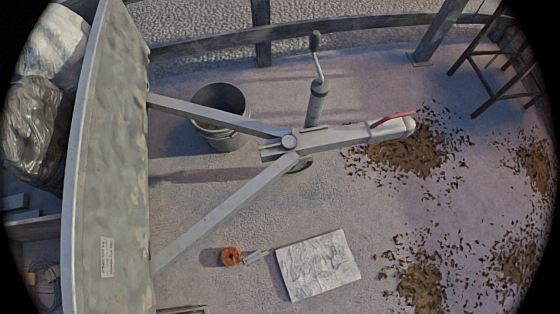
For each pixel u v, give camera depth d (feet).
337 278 3.577
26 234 1.888
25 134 1.457
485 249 3.730
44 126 1.609
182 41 3.984
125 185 2.141
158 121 4.610
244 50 5.282
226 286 3.586
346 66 5.088
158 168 4.264
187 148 4.403
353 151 4.374
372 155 4.337
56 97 1.726
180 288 3.567
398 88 4.891
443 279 3.585
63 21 1.841
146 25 5.650
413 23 4.529
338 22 4.252
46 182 1.735
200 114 2.844
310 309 3.472
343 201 4.052
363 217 3.956
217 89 3.984
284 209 4.005
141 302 1.961
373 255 3.741
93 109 1.831
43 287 2.016
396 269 3.655
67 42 1.877
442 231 3.858
